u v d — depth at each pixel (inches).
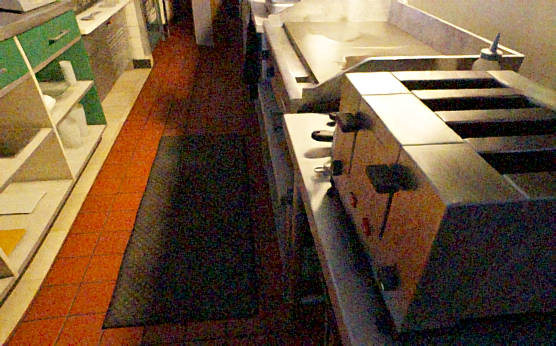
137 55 145.46
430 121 15.30
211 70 148.54
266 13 73.58
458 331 15.45
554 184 11.66
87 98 92.20
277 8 67.69
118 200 77.94
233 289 59.14
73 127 95.32
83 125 96.38
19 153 60.97
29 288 58.87
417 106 16.56
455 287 13.37
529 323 15.74
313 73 42.10
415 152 13.15
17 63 59.01
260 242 68.34
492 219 11.34
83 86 86.32
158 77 140.34
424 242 12.22
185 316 54.94
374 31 59.43
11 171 56.56
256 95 89.00
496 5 44.60
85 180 83.69
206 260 64.10
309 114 34.65
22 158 59.71
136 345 51.25
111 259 64.28
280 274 62.20
